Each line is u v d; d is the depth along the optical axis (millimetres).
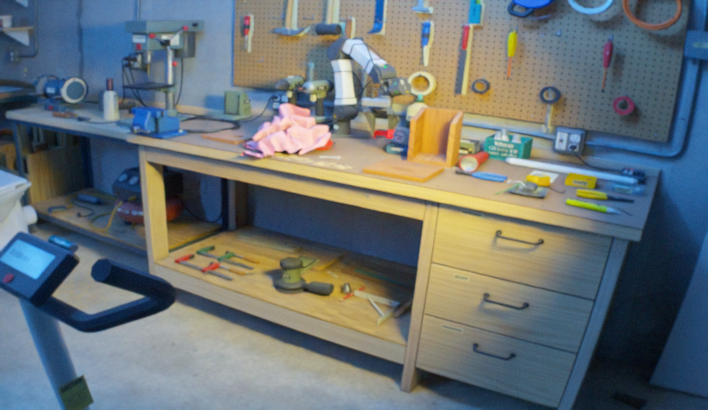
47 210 3152
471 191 1655
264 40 2562
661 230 1981
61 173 3463
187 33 2652
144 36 2461
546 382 1713
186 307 2548
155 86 2543
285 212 2845
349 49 2127
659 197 1952
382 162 1876
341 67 2191
